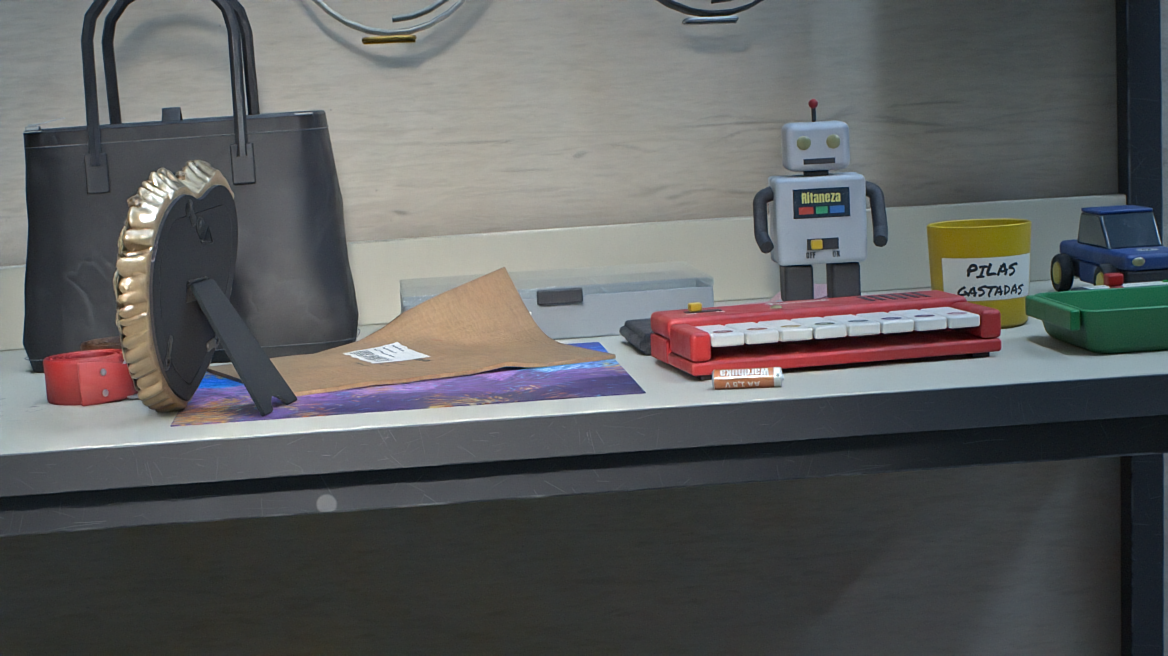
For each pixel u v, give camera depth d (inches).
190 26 82.70
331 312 74.98
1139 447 61.72
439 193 84.61
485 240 83.61
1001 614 89.60
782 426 59.78
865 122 85.15
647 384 63.70
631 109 84.45
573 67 83.98
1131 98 83.93
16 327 83.08
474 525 87.37
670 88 84.38
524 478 60.71
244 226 74.06
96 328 74.67
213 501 60.26
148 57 82.82
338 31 83.11
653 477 60.95
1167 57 85.41
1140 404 60.33
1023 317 71.82
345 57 83.32
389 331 74.71
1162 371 60.38
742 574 88.52
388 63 83.48
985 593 89.37
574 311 75.47
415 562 87.51
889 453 61.27
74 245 74.02
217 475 59.01
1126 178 84.83
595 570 88.07
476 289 75.01
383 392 65.08
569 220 85.16
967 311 65.83
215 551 86.88
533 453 59.47
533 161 84.60
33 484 58.72
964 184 85.90
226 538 86.80
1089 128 85.78
